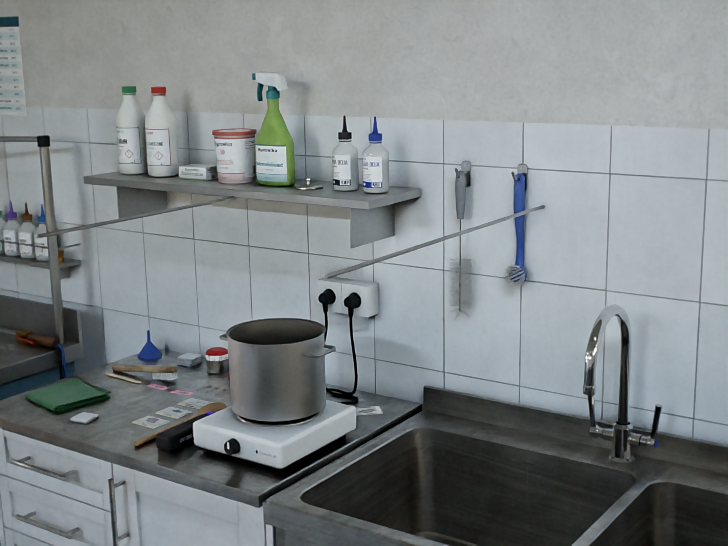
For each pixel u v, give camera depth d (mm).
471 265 2390
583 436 2307
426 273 2479
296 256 2696
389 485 2364
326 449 2280
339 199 2308
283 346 2176
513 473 2324
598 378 2277
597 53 2138
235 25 2664
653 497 2116
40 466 2535
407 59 2396
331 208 2602
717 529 2076
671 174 2099
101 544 2456
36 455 2535
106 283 3138
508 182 2310
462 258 2414
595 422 2242
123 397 2639
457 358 2475
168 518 2301
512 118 2274
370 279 2576
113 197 3048
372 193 2372
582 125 2186
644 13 2067
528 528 2323
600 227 2207
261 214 2737
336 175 2412
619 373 2184
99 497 2414
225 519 2185
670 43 2050
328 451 2269
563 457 2248
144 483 2312
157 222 2964
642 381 2220
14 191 3304
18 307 3224
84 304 3215
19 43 3153
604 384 2271
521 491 2319
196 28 2741
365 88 2476
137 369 2803
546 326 2325
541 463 2280
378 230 2448
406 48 2392
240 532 2167
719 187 2049
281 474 2153
